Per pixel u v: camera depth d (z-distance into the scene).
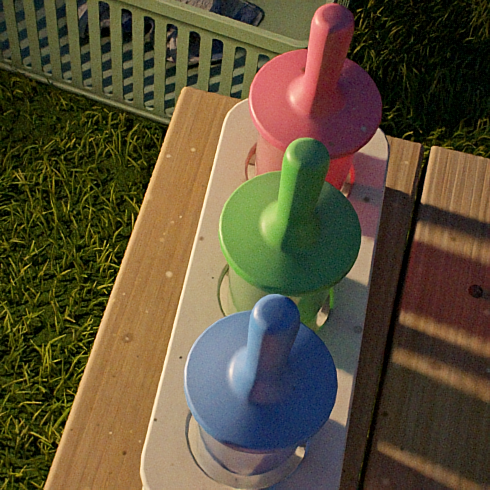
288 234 0.429
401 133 1.557
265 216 0.437
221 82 1.404
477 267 0.562
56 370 1.333
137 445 0.502
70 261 1.417
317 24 0.426
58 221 1.443
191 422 0.505
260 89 0.471
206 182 0.572
